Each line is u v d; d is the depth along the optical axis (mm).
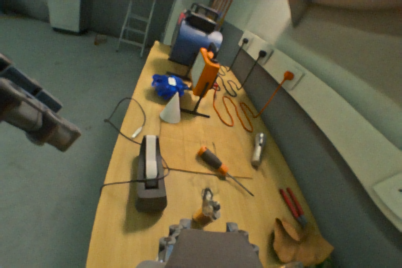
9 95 61
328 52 511
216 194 392
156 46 999
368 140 333
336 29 479
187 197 357
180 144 459
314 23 576
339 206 394
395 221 255
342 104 417
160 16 3043
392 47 326
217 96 795
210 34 678
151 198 261
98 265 204
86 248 786
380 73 345
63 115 1359
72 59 2036
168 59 890
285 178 545
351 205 362
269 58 785
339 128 417
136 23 3081
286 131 656
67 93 1564
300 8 616
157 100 574
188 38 652
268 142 675
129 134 418
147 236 268
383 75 338
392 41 328
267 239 350
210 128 571
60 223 810
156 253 253
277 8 824
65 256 704
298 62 649
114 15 2888
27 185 848
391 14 339
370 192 304
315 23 571
